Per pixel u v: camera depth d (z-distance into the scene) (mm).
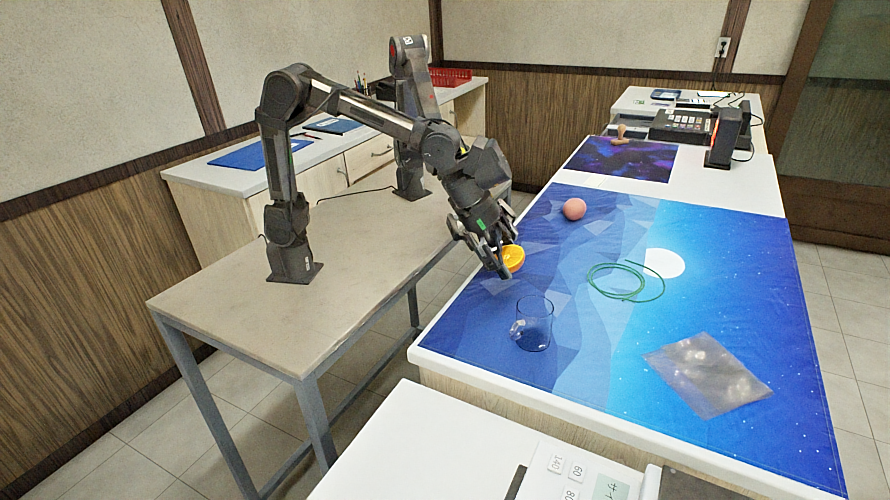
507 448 696
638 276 977
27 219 1354
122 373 1706
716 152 1469
